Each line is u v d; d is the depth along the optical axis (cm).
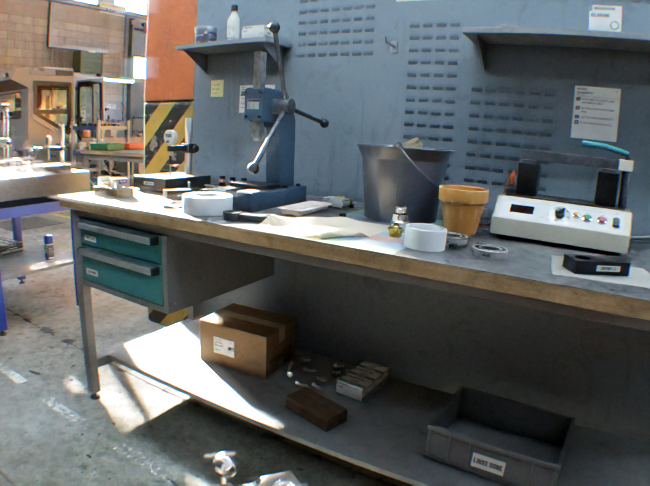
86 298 185.0
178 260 158.2
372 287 196.7
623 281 96.0
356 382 177.9
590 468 135.7
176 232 149.9
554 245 130.0
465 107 166.3
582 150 149.1
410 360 193.5
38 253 293.2
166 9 237.1
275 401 173.2
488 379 178.2
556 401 166.1
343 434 155.2
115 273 168.9
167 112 247.4
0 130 793.9
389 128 181.8
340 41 185.4
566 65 146.7
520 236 132.3
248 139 215.3
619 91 139.7
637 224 143.9
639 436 151.8
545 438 149.9
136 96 1341.6
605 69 140.7
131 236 156.2
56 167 261.5
